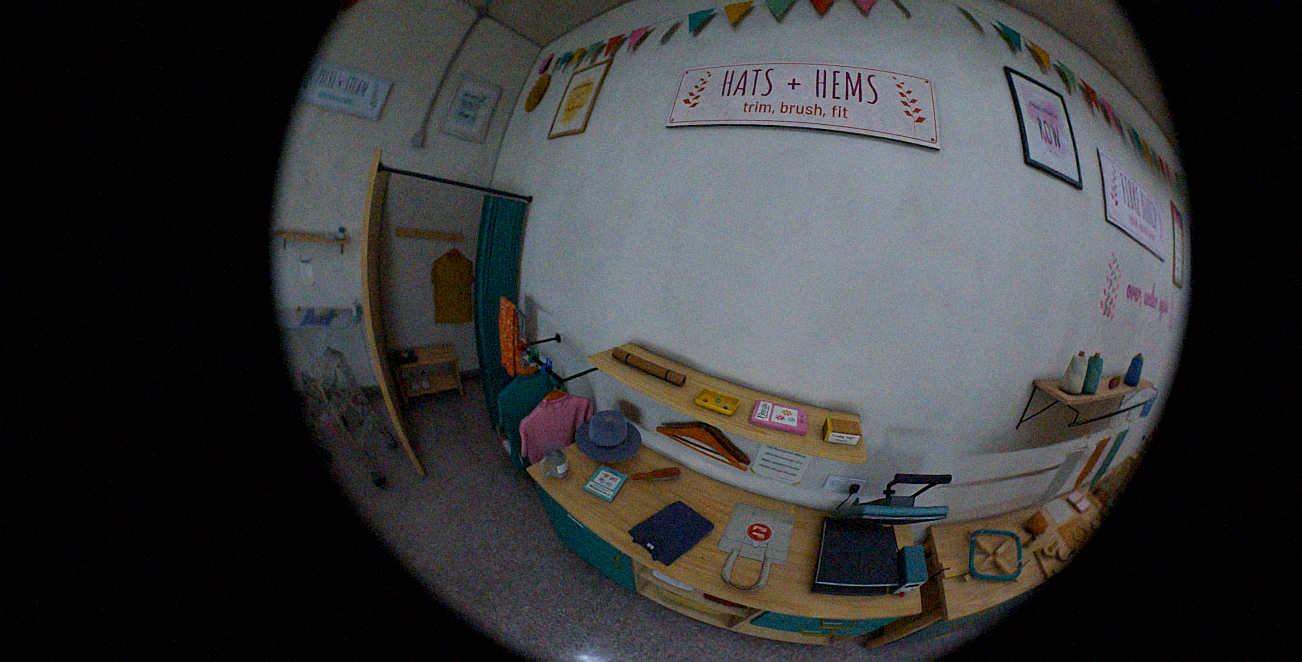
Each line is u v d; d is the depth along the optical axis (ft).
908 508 1.232
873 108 2.516
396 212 2.992
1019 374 1.682
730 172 3.141
